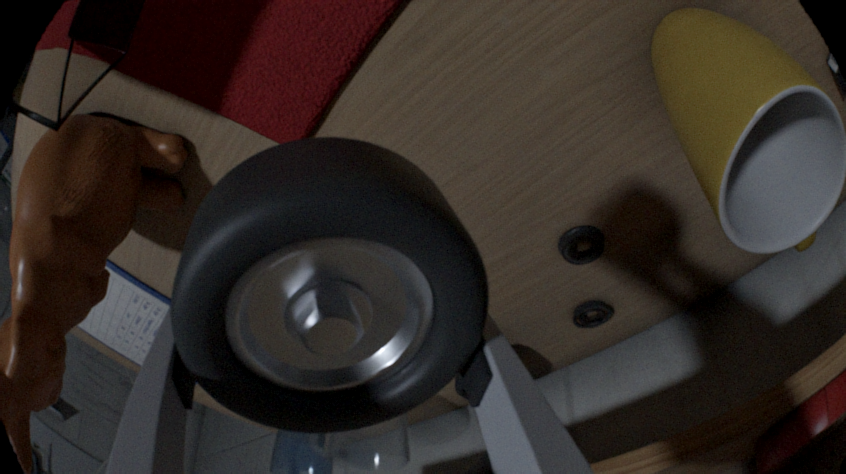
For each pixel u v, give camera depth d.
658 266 0.320
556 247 0.308
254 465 0.940
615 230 0.292
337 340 0.080
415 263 0.078
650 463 0.201
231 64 0.198
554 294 0.350
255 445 0.984
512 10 0.180
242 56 0.195
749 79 0.101
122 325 0.417
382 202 0.064
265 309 0.079
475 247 0.076
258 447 0.965
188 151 0.245
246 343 0.079
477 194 0.273
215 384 0.075
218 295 0.065
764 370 0.279
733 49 0.110
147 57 0.184
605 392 0.405
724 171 0.118
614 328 0.390
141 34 0.171
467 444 0.508
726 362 0.315
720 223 0.137
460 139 0.242
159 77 0.197
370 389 0.093
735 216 0.152
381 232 0.067
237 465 1.025
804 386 0.143
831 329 0.227
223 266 0.062
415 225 0.068
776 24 0.143
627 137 0.233
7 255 0.986
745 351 0.303
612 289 0.344
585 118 0.226
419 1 0.179
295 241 0.064
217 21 0.176
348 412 0.091
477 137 0.241
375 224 0.065
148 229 0.300
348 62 0.202
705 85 0.123
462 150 0.248
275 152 0.072
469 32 0.191
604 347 0.417
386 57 0.203
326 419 0.089
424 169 0.260
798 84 0.084
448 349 0.086
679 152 0.236
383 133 0.240
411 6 0.181
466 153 0.250
